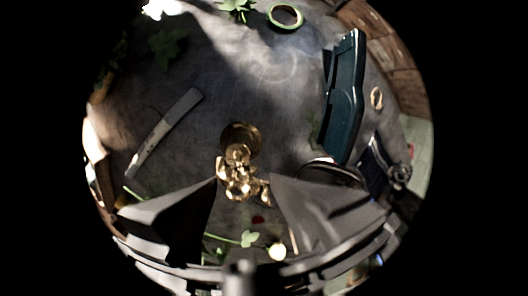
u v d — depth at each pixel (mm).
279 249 270
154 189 235
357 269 617
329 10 684
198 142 205
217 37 153
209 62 165
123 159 206
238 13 127
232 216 266
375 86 186
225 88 181
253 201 252
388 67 775
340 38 156
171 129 194
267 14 134
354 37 90
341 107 142
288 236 311
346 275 694
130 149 199
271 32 155
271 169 229
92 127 165
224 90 181
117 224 607
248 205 255
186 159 214
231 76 175
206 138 204
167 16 122
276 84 183
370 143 226
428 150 551
